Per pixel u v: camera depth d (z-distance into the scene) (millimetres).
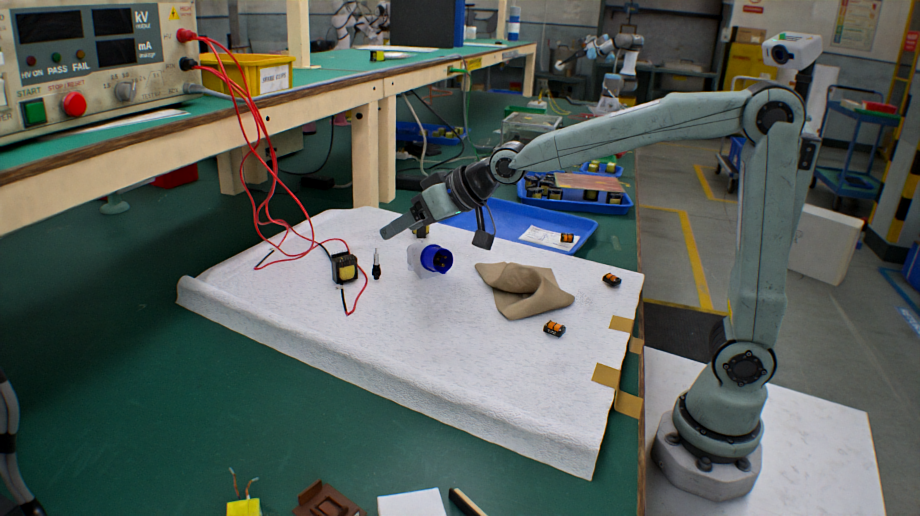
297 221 1302
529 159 718
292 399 713
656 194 4142
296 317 842
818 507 736
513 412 645
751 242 643
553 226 1337
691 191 4273
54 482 544
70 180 540
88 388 697
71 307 885
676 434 806
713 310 2481
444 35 2202
